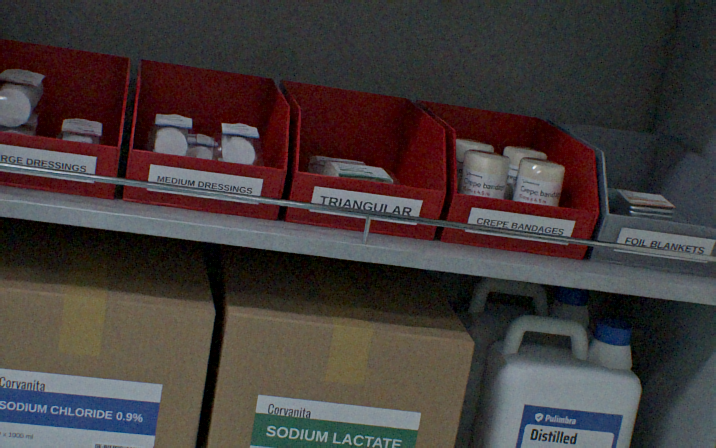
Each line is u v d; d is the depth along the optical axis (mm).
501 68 1934
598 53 1948
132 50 1854
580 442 1721
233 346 1586
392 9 1891
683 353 1783
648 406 1872
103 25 1840
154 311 1561
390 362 1615
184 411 1597
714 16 1821
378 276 1847
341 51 1895
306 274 1795
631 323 1968
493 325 1863
